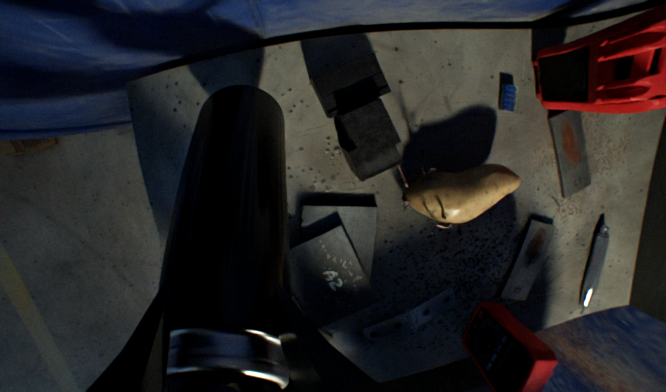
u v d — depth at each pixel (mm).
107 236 1190
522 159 363
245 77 311
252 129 213
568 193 374
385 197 356
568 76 285
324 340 117
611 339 512
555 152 362
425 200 321
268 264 157
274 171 204
